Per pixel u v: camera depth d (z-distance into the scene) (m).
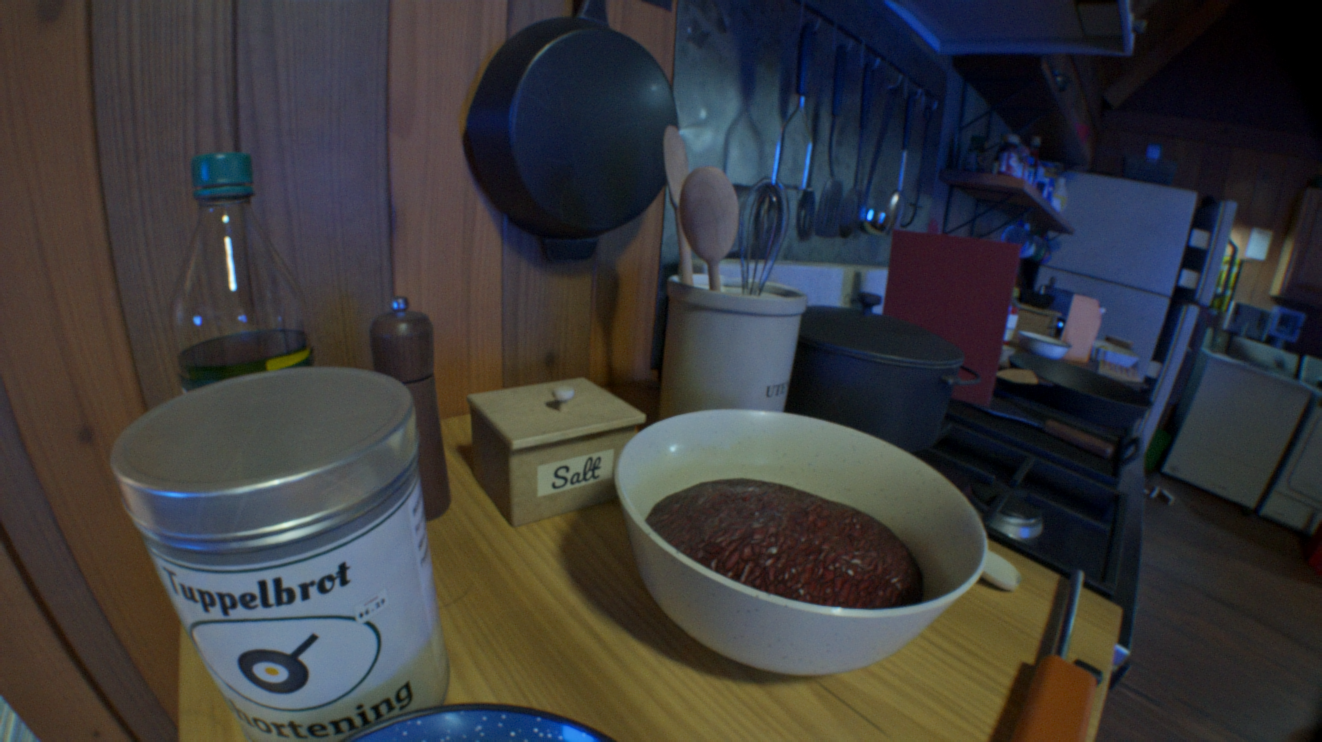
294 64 0.366
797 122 0.750
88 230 0.318
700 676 0.274
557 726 0.186
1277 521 1.833
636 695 0.261
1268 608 1.264
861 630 0.195
